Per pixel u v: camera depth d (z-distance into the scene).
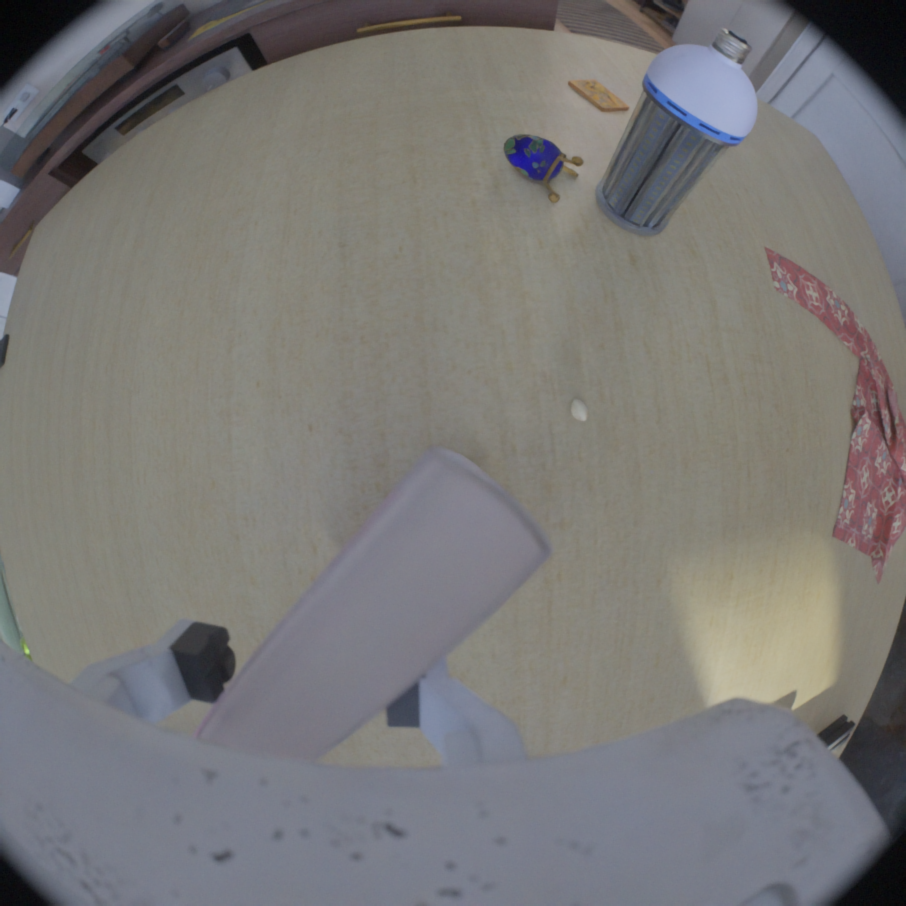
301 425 0.247
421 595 0.054
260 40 0.206
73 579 0.281
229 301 0.247
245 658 0.262
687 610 0.233
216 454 0.253
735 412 0.223
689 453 0.228
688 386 0.226
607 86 0.208
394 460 0.243
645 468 0.232
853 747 0.306
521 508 0.052
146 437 0.259
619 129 0.213
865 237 0.177
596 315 0.229
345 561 0.055
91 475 0.268
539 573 0.240
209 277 0.248
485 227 0.231
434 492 0.053
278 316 0.245
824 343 0.208
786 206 0.199
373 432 0.244
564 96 0.214
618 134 0.214
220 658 0.079
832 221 0.188
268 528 0.253
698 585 0.232
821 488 0.217
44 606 0.295
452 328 0.236
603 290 0.227
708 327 0.221
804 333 0.211
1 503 0.300
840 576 0.216
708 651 0.233
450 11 0.214
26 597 0.302
